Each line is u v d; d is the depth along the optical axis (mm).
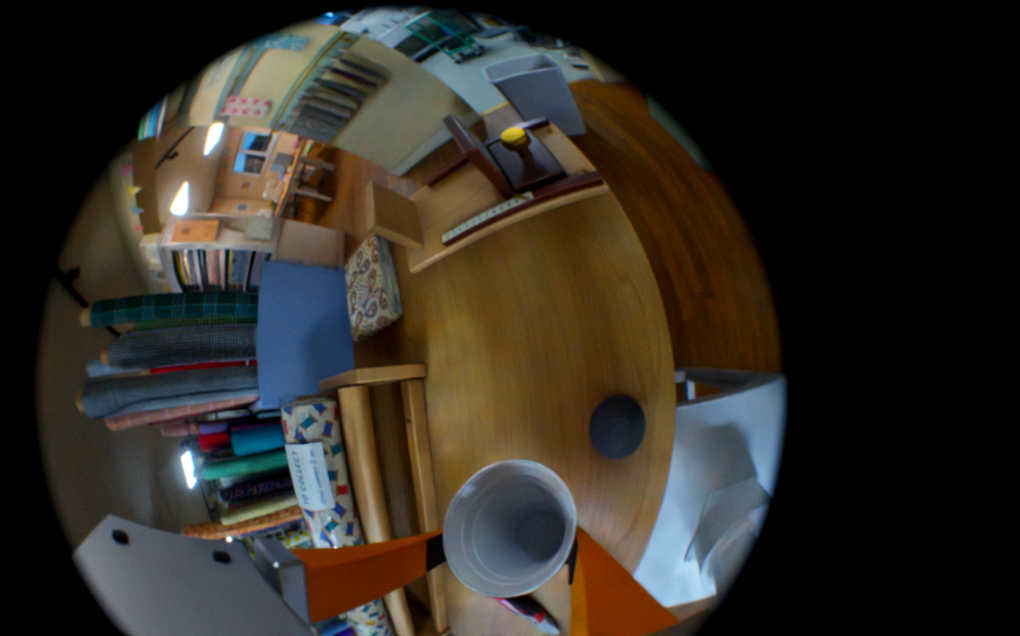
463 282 262
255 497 825
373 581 73
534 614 172
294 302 436
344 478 281
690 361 355
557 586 173
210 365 624
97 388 100
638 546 107
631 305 125
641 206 346
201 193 1802
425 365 324
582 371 173
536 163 130
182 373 271
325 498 251
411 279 328
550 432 201
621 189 384
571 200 135
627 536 121
